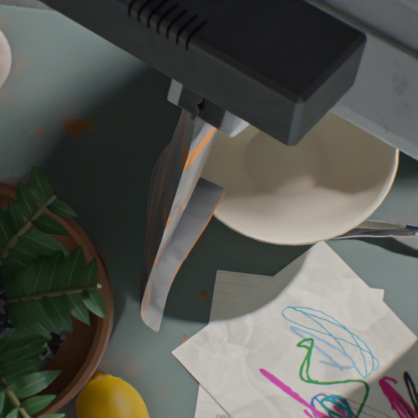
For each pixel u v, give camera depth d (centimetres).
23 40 79.7
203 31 25.9
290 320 77.7
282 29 25.9
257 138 78.2
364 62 31.7
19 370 53.6
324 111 27.3
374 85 32.0
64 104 79.3
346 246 78.3
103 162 78.9
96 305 49.9
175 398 77.2
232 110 27.4
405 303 78.0
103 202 78.6
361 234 78.1
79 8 28.1
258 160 78.0
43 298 52.7
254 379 77.3
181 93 38.7
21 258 54.4
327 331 77.6
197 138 40.7
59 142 79.0
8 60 77.4
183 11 26.1
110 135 79.0
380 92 32.0
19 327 60.0
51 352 66.6
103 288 62.8
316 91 25.2
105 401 72.7
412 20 30.1
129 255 78.2
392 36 30.8
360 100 32.7
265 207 76.5
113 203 78.6
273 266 78.2
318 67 25.4
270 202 77.0
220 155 76.5
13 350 55.1
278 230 74.2
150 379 77.4
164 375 77.4
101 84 79.4
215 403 77.2
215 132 46.4
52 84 79.4
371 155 75.2
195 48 25.9
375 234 77.9
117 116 79.2
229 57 25.5
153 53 27.5
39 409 50.7
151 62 28.1
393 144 33.1
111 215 78.5
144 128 79.1
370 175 74.9
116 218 78.5
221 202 74.4
